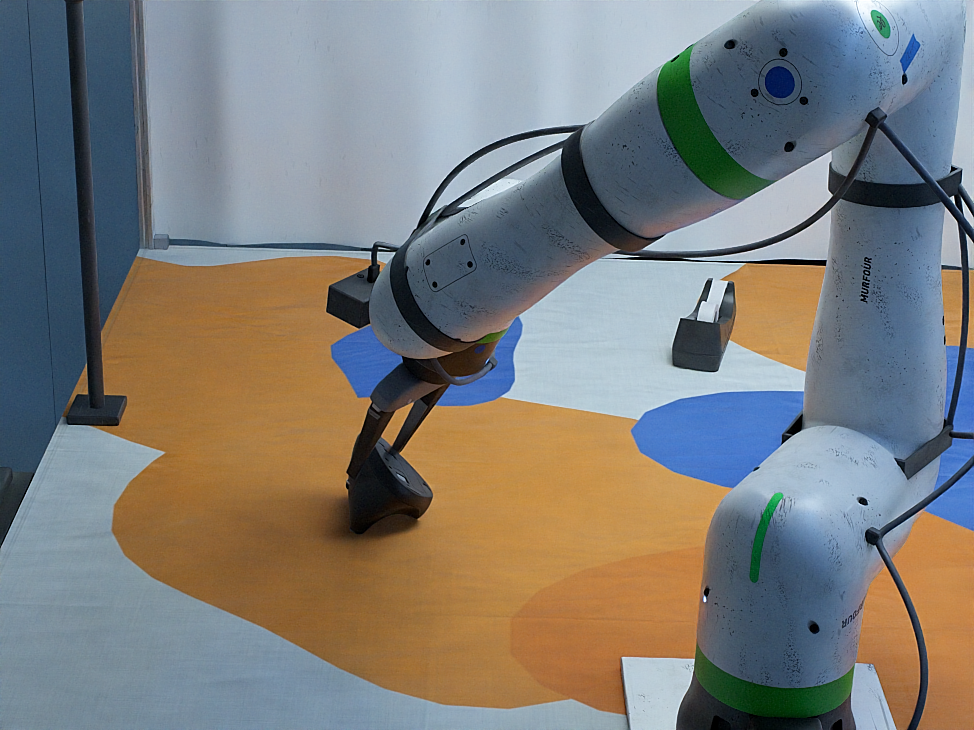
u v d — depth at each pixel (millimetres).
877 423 1594
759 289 2593
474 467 2071
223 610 1781
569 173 1468
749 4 2540
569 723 1633
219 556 1874
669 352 2382
